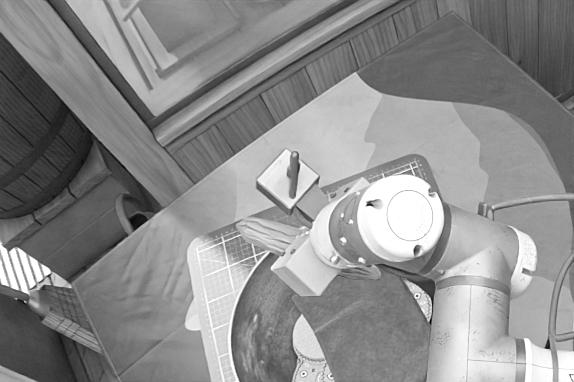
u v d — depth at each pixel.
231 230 1.046
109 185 1.794
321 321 0.920
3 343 1.486
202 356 0.965
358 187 0.597
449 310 0.496
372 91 1.154
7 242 1.624
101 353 1.706
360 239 0.469
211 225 1.055
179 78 1.221
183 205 1.072
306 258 0.568
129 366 0.959
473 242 0.508
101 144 1.977
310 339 0.909
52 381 1.639
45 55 0.883
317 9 1.278
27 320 1.695
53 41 0.876
